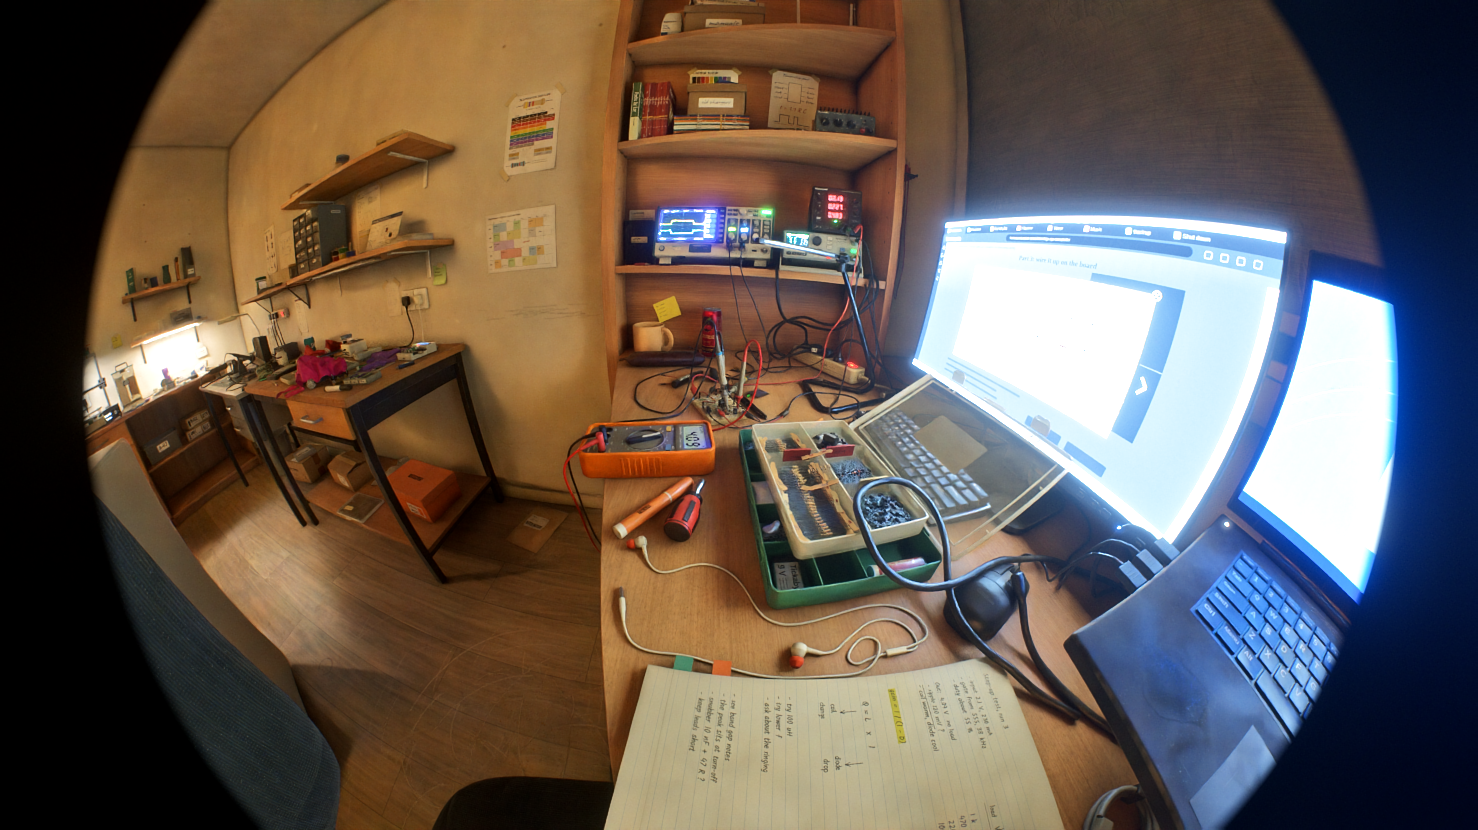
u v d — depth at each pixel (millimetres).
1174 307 141
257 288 598
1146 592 89
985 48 541
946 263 533
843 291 1003
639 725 141
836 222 722
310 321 849
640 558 296
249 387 409
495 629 685
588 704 558
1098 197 385
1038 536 298
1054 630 178
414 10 405
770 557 299
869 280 723
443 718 375
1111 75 232
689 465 424
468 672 527
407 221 794
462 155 743
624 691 169
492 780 155
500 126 727
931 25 638
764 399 693
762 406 659
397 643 497
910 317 1064
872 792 97
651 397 672
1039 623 191
